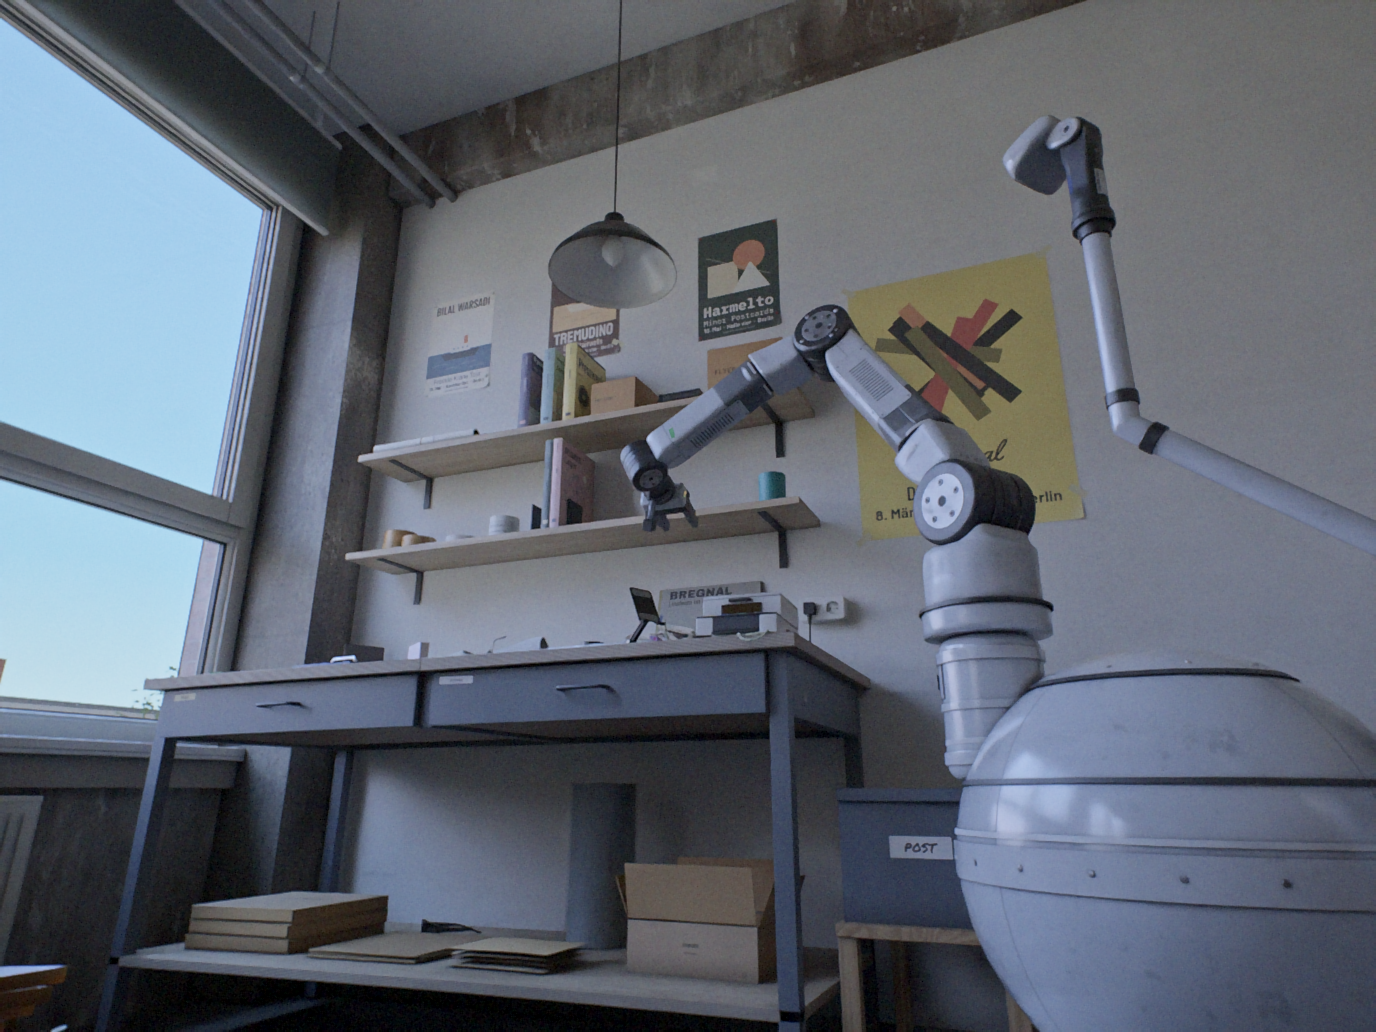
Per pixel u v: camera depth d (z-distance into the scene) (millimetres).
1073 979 933
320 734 2383
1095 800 942
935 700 2360
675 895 1924
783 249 2973
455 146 3614
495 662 1999
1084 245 1121
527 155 3462
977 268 2682
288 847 2839
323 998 2758
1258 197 2430
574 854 2325
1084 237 1120
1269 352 2303
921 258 2765
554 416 2869
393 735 2436
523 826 2712
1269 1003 836
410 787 2909
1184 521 2260
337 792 2924
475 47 3343
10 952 2340
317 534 3132
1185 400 2345
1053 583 2334
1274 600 2136
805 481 2692
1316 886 838
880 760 2369
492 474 3167
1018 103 2796
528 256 3416
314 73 3469
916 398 1450
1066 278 2567
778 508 2459
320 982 2759
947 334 2655
